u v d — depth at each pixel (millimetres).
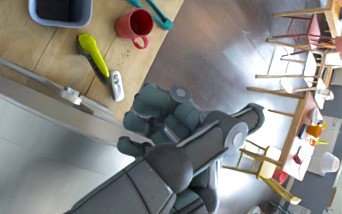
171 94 153
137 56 696
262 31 2502
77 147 196
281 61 2933
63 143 190
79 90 601
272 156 2233
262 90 2290
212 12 1932
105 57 632
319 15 3717
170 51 1722
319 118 2240
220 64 2113
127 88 695
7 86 230
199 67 1945
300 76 2187
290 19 2941
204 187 117
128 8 645
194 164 104
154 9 689
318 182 3678
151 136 186
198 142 109
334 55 2047
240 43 2261
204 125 121
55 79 555
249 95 2531
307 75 2140
